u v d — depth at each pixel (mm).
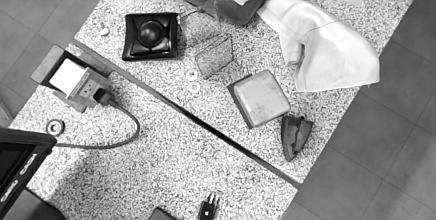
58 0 1812
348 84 713
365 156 1613
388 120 1634
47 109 737
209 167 702
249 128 707
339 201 1586
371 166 1604
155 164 708
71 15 1795
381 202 1577
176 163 706
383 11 737
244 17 746
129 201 699
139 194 700
